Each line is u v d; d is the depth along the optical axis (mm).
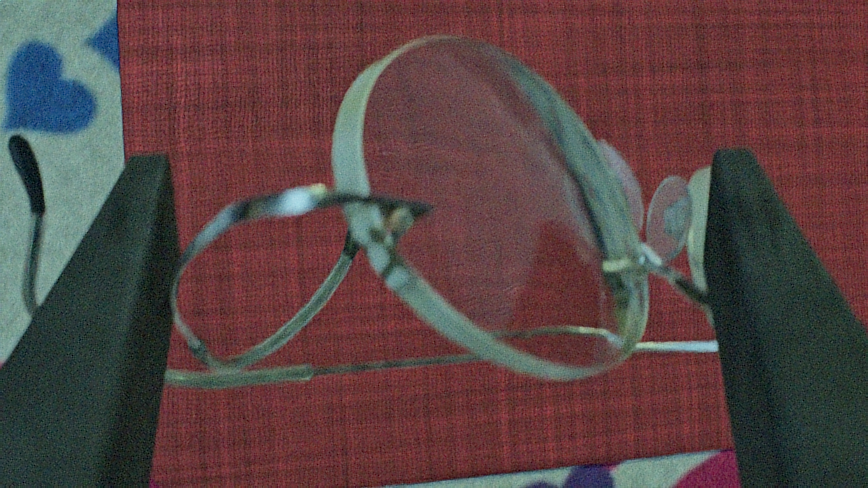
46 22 453
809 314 164
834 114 533
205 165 466
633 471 509
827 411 153
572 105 503
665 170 513
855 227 535
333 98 478
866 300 536
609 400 506
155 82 462
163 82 462
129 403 160
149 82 461
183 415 463
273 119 473
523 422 496
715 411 517
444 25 490
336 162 158
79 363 159
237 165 469
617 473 508
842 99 534
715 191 184
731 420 175
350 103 161
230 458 467
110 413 155
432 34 489
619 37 508
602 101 506
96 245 173
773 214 176
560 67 502
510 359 165
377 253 157
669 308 513
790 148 528
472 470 491
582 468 504
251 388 470
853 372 157
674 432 513
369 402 481
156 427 175
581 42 504
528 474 498
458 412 490
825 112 532
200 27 466
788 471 149
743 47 522
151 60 461
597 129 505
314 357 476
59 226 454
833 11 534
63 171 454
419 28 487
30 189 219
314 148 476
